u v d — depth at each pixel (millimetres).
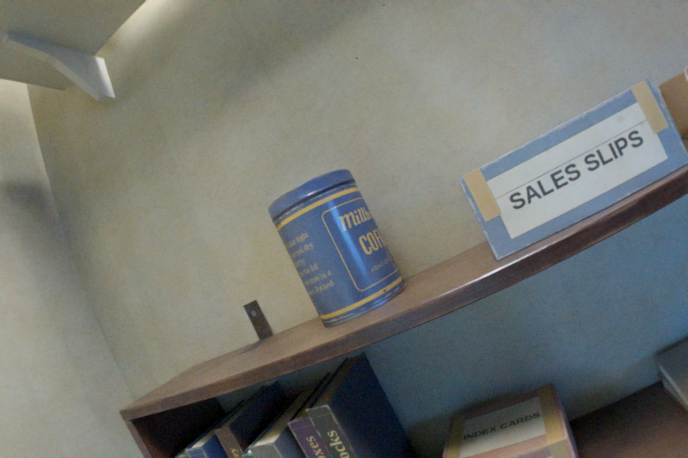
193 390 457
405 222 553
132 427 513
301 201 449
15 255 681
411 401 571
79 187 789
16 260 679
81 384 693
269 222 625
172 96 675
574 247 302
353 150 569
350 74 560
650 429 367
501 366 521
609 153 304
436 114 525
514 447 376
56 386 640
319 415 416
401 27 529
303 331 527
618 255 455
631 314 452
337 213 449
